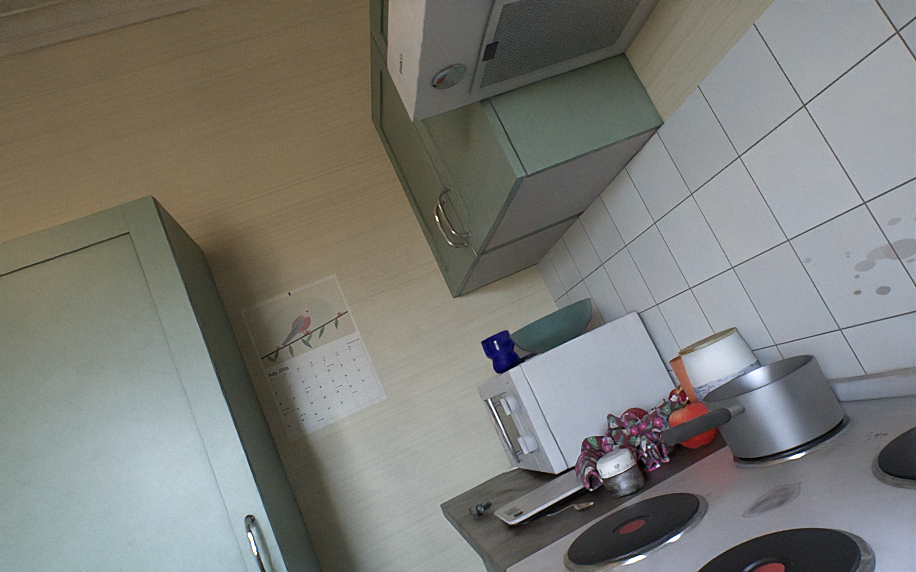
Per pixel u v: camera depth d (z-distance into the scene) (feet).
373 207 6.363
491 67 3.084
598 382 4.396
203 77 6.479
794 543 1.678
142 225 4.475
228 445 4.149
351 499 5.544
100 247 4.411
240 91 6.499
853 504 1.804
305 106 6.566
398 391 5.877
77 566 3.845
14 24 6.142
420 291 6.188
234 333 5.795
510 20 2.756
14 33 6.193
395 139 6.000
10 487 3.910
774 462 2.476
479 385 6.012
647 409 4.396
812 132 2.646
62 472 3.977
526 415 4.321
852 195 2.579
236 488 4.083
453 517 4.670
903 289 2.521
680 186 3.652
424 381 5.941
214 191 6.151
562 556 2.564
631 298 4.760
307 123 6.514
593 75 3.615
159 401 4.185
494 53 2.957
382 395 5.831
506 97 3.481
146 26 6.543
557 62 3.355
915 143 2.249
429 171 5.118
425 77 2.937
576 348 4.442
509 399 4.398
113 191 5.996
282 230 6.146
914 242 2.398
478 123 3.596
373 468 5.647
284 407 5.665
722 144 3.188
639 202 4.136
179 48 6.530
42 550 3.841
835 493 1.936
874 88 2.315
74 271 4.338
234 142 6.329
